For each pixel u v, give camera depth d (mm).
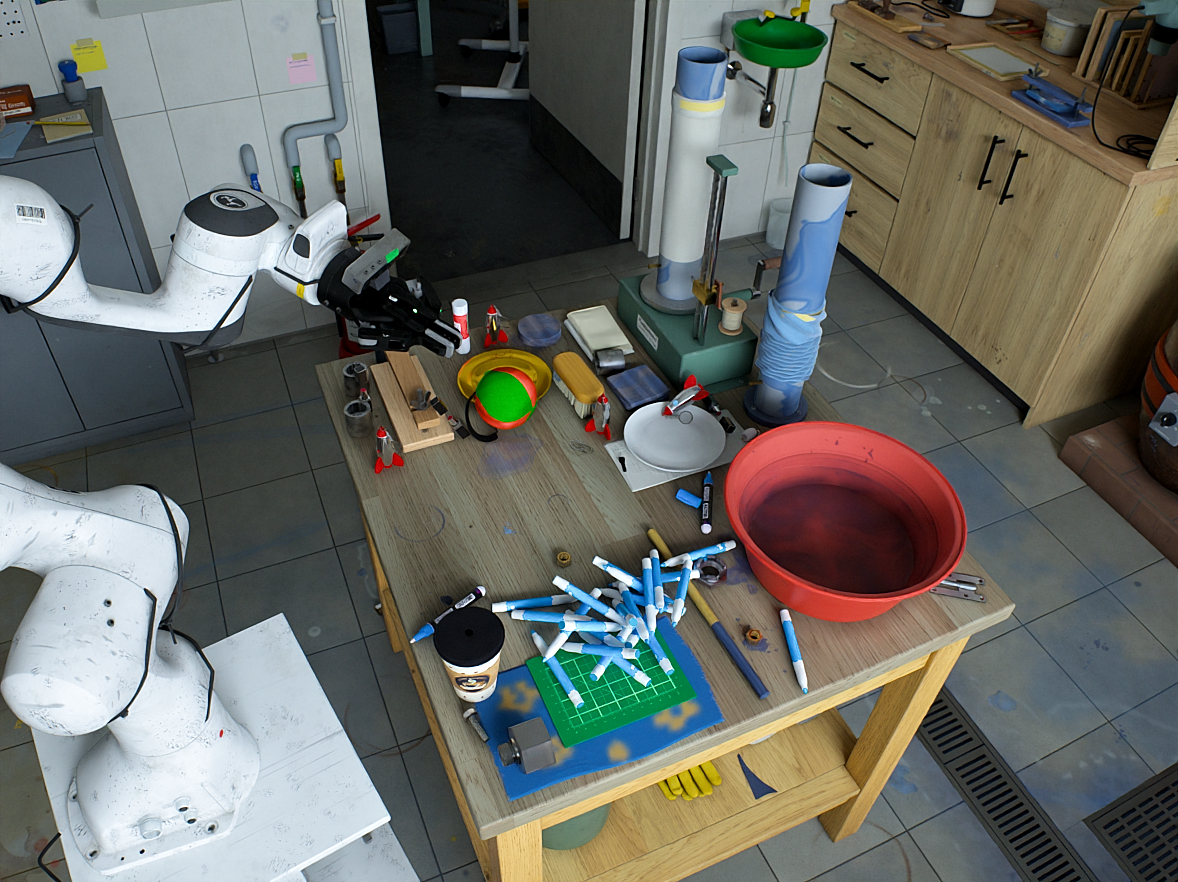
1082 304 2429
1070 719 2009
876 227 3120
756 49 2644
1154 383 2337
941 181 2774
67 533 763
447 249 3365
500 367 1434
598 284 3231
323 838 986
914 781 1891
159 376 2477
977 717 2009
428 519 1326
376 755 1890
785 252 1323
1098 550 2393
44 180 2015
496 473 1401
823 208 1241
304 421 2644
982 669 2104
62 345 2293
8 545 715
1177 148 2138
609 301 1754
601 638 1148
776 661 1170
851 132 3104
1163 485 2449
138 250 2223
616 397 1545
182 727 893
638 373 1566
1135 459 2534
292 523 2354
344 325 2758
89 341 2320
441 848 1751
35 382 2324
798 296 1343
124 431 2549
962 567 1298
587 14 3172
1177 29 2156
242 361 2838
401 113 4250
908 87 2791
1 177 785
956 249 2794
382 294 1054
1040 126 2351
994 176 2572
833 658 1176
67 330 2273
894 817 1831
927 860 1766
